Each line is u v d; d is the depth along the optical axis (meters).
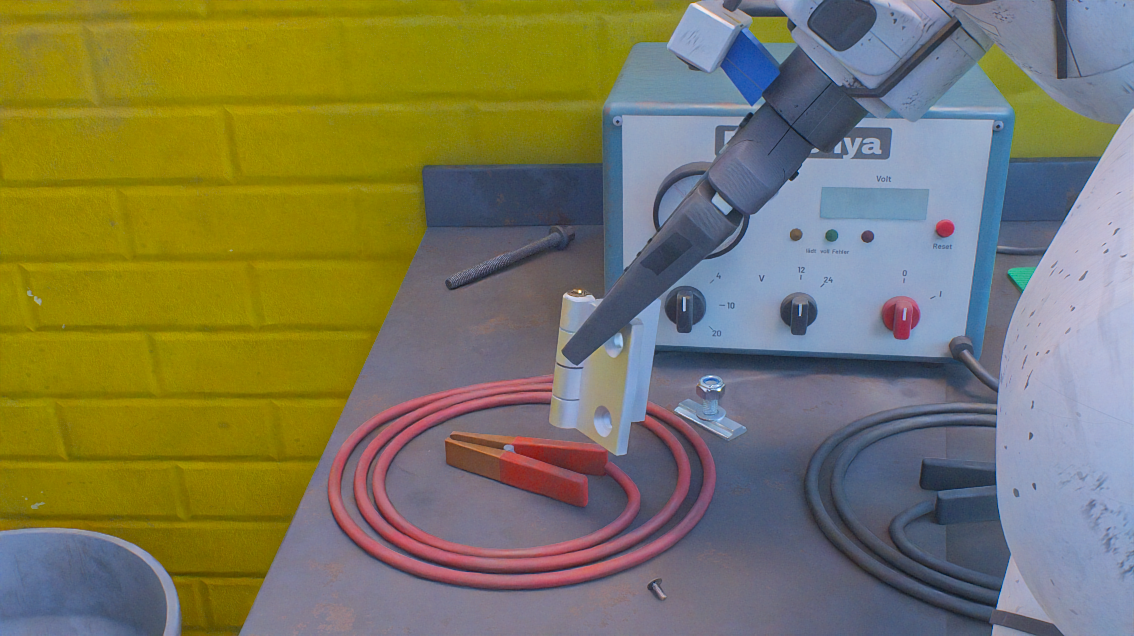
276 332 1.214
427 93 1.093
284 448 1.277
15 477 1.314
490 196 1.103
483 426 0.763
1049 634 0.309
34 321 1.223
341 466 0.711
